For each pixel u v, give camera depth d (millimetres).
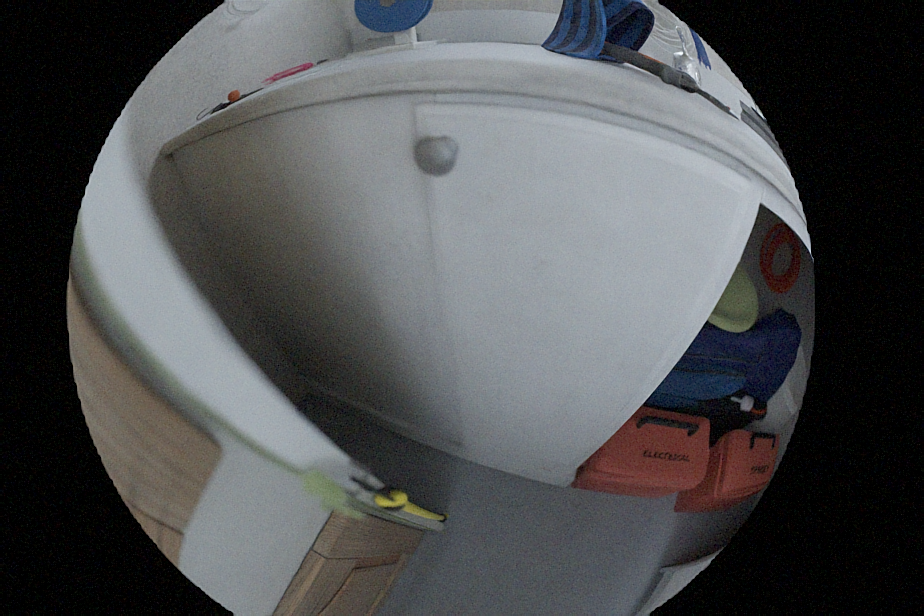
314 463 142
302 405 1006
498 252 282
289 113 270
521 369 399
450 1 550
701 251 187
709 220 167
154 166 373
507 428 557
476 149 218
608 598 463
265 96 240
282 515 197
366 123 255
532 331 339
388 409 823
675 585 285
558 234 242
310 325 632
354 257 406
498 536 686
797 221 105
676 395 608
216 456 116
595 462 584
